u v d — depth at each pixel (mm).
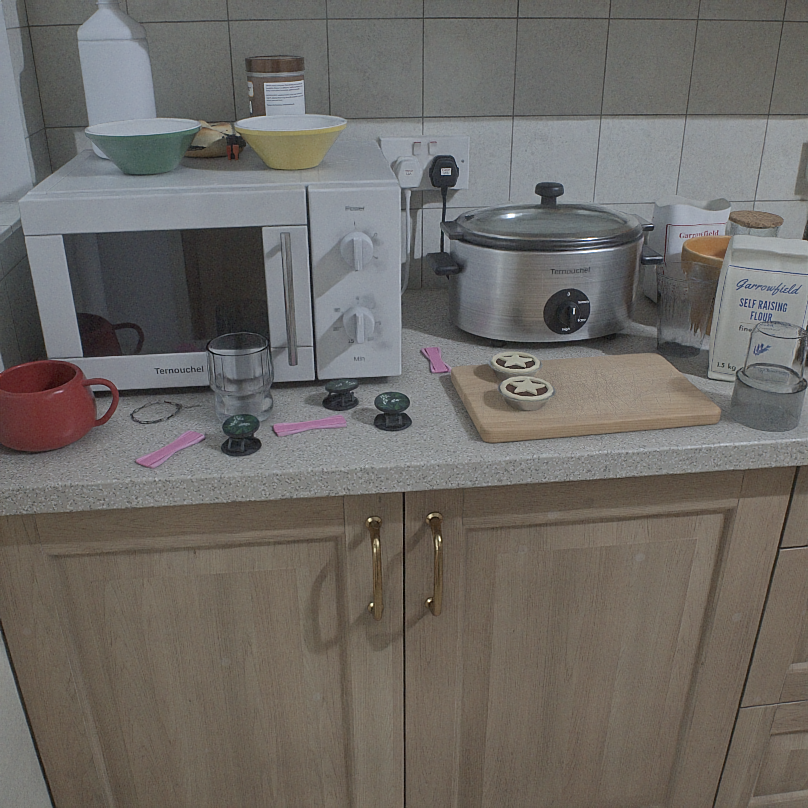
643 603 1120
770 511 1075
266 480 934
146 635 1052
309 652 1092
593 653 1149
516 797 1263
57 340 1047
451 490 1006
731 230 1515
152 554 1008
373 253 1044
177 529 988
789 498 1077
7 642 1050
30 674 1058
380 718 1157
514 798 1263
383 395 1034
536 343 1261
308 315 1070
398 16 1299
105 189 1007
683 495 1048
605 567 1085
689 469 991
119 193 993
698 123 1423
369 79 1335
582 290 1195
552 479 975
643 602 1119
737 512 1069
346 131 1367
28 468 937
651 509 1051
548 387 1031
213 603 1041
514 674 1150
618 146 1426
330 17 1289
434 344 1259
